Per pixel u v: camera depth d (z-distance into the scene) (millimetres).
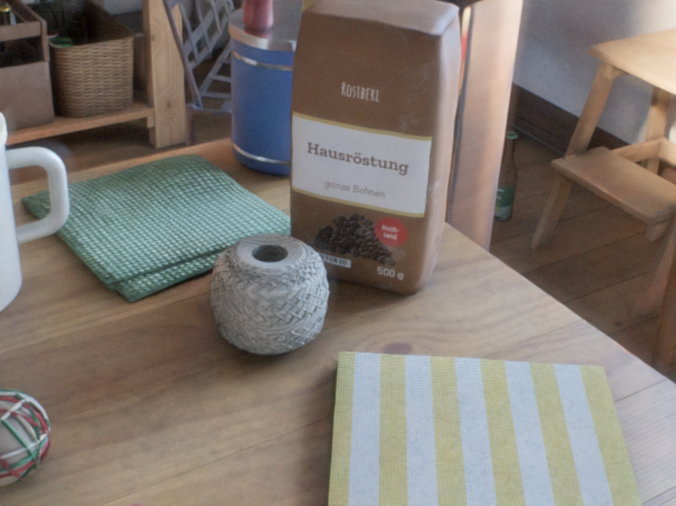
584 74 2893
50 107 2726
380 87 651
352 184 689
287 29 824
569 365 650
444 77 647
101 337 668
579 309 2366
